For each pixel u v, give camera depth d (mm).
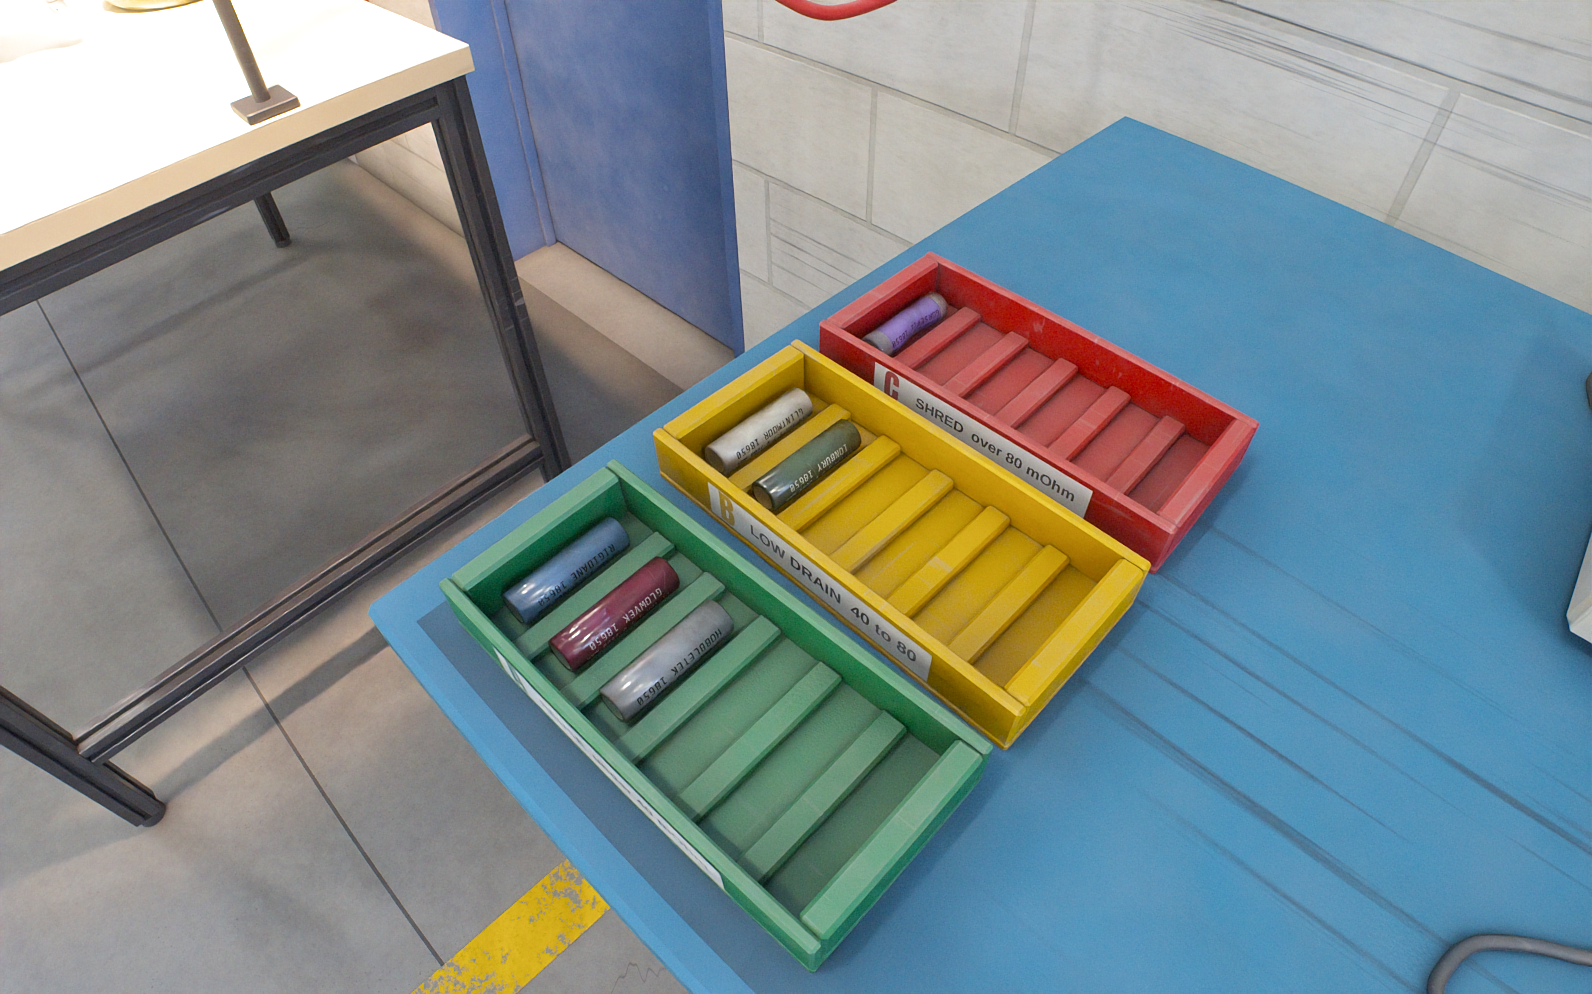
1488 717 366
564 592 400
